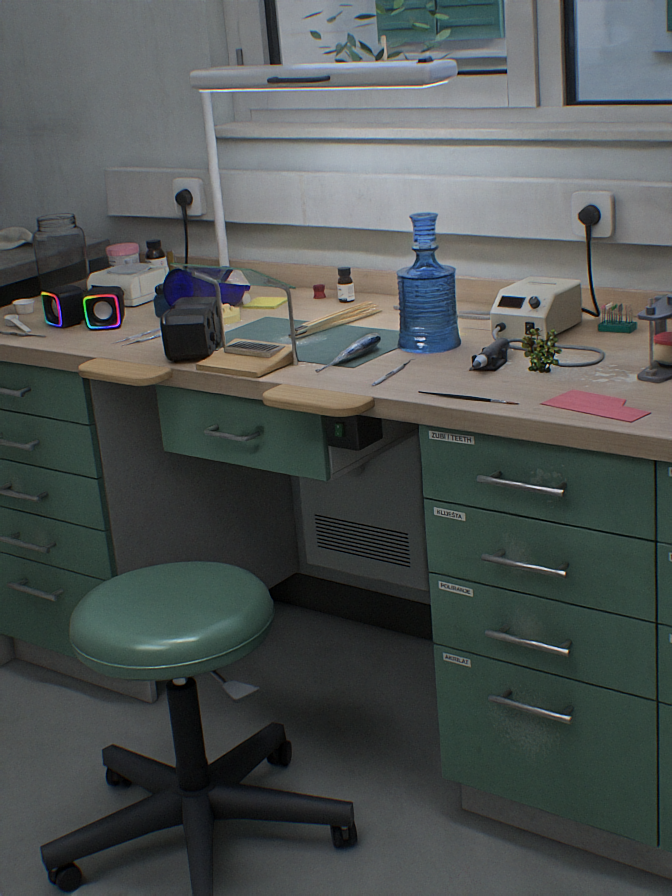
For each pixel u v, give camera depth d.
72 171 3.493
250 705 3.041
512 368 2.409
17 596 3.158
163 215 3.286
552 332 2.347
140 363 2.642
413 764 2.768
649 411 2.135
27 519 3.044
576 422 2.114
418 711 2.958
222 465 3.161
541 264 2.771
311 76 2.578
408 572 2.885
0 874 2.538
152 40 3.199
